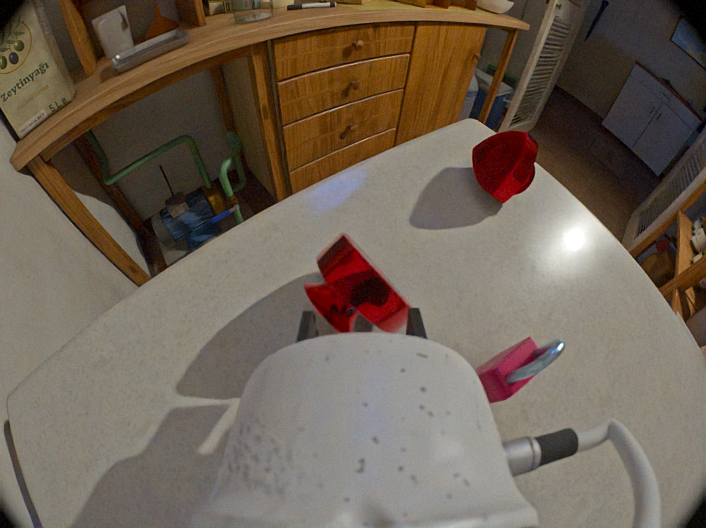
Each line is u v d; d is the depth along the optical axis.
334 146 0.933
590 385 0.137
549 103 2.259
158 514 0.094
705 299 0.509
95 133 0.713
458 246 0.184
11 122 0.249
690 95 1.121
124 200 0.961
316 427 0.052
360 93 0.812
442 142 0.243
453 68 0.960
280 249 0.177
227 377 0.137
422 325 0.097
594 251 0.192
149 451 0.111
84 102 0.326
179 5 0.545
